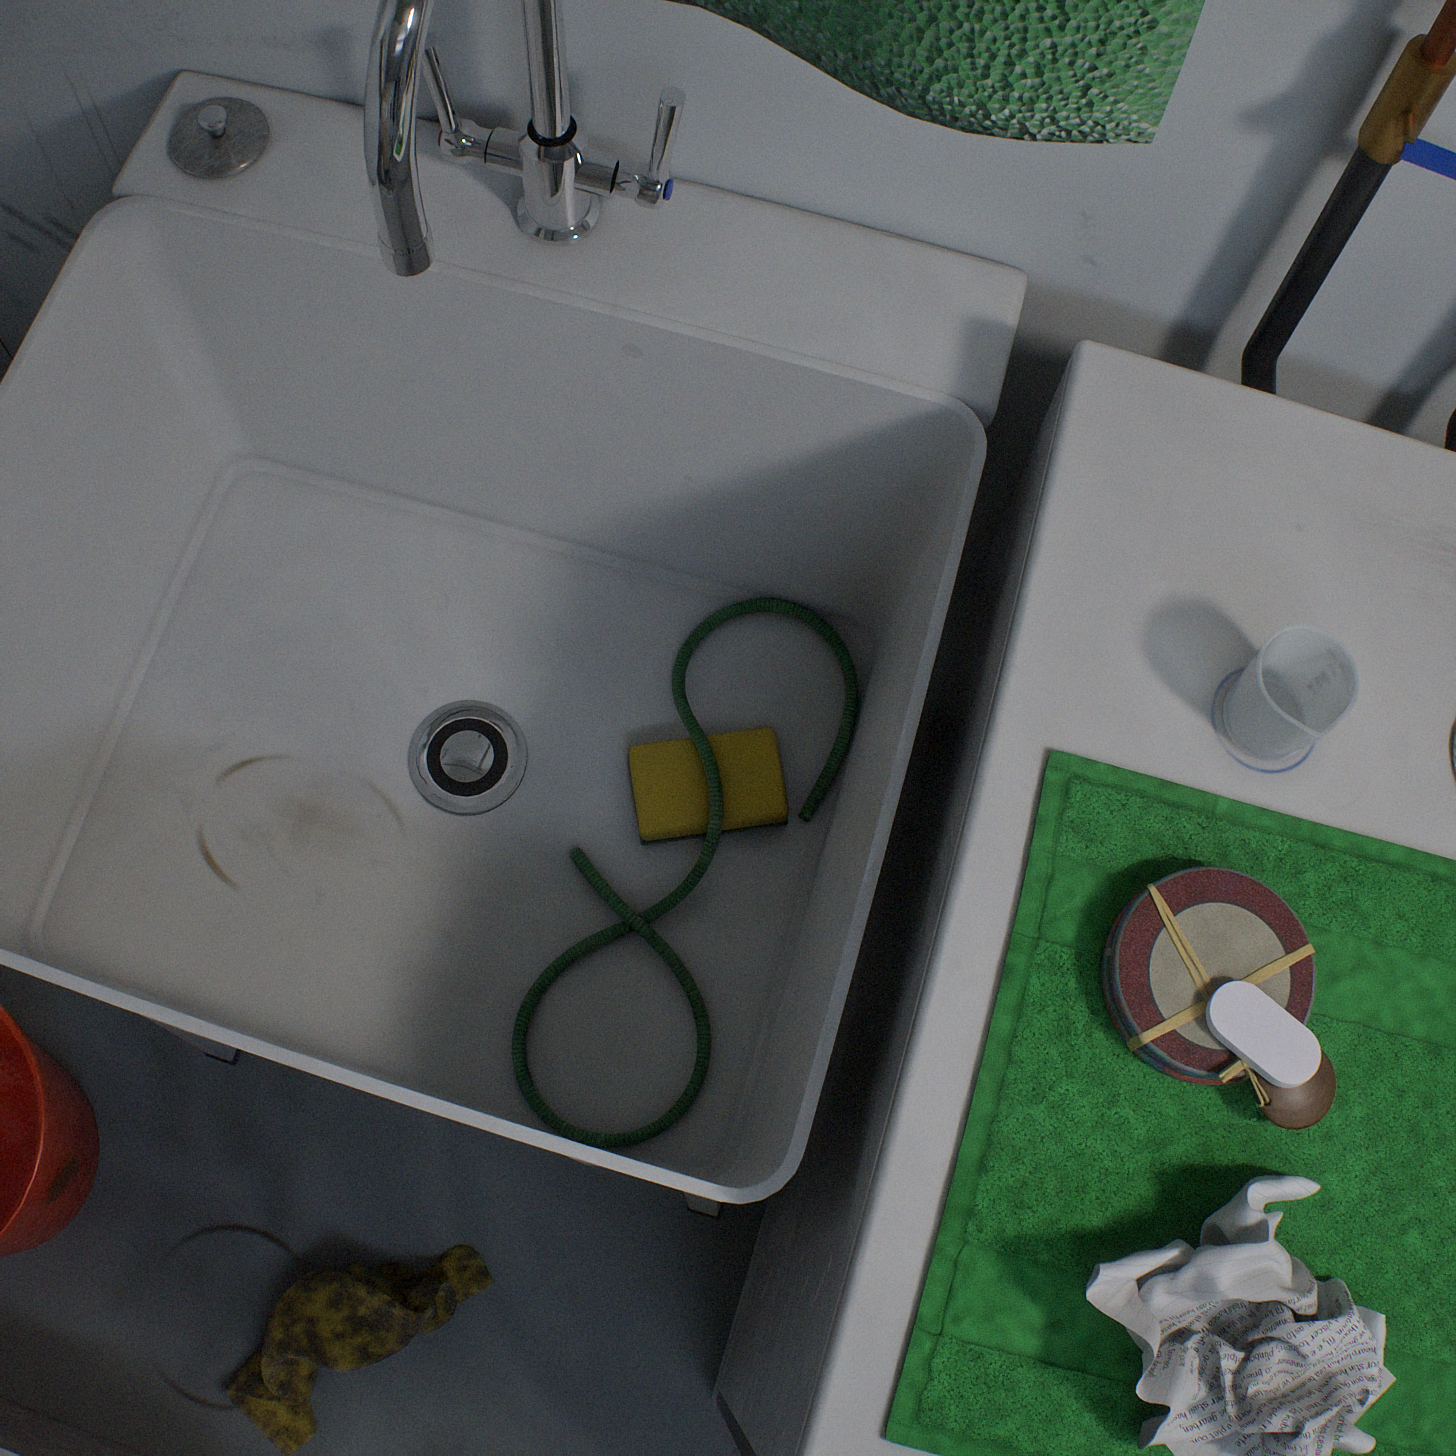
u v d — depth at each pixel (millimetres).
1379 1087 741
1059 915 767
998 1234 713
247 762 1189
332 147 1016
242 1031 1118
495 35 941
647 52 921
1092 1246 712
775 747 1178
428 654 1225
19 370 951
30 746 1081
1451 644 829
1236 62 794
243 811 1176
